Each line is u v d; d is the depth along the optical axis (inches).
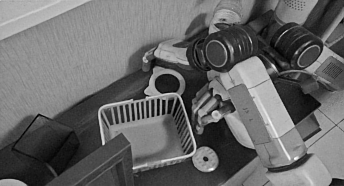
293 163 21.98
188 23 33.86
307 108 31.66
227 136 29.76
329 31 50.49
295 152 22.02
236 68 22.26
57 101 29.38
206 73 32.95
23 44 22.40
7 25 12.94
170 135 29.30
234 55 21.95
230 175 28.07
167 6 29.39
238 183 48.54
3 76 23.41
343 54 78.54
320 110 72.47
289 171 21.88
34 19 13.48
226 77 23.17
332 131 70.21
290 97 32.14
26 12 13.14
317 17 50.90
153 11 28.61
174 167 28.09
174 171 27.92
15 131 28.86
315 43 24.90
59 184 16.85
